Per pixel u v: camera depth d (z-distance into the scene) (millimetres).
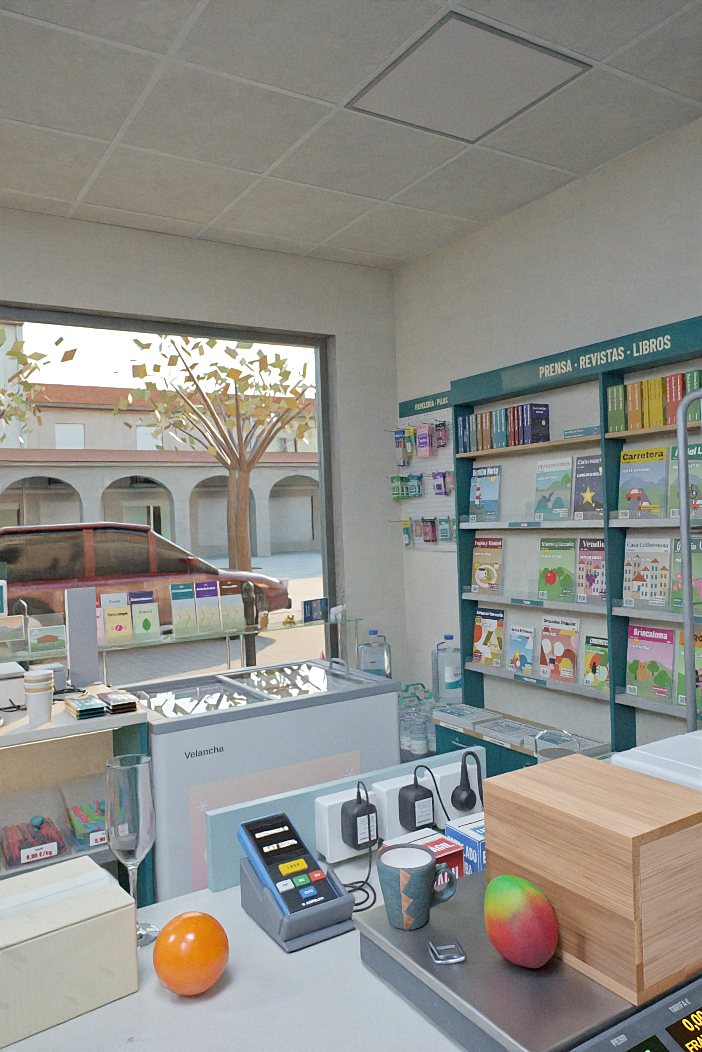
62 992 790
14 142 2834
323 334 4265
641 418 2928
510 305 3692
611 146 3041
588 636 3282
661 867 713
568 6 2184
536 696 3610
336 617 4129
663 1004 708
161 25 2200
